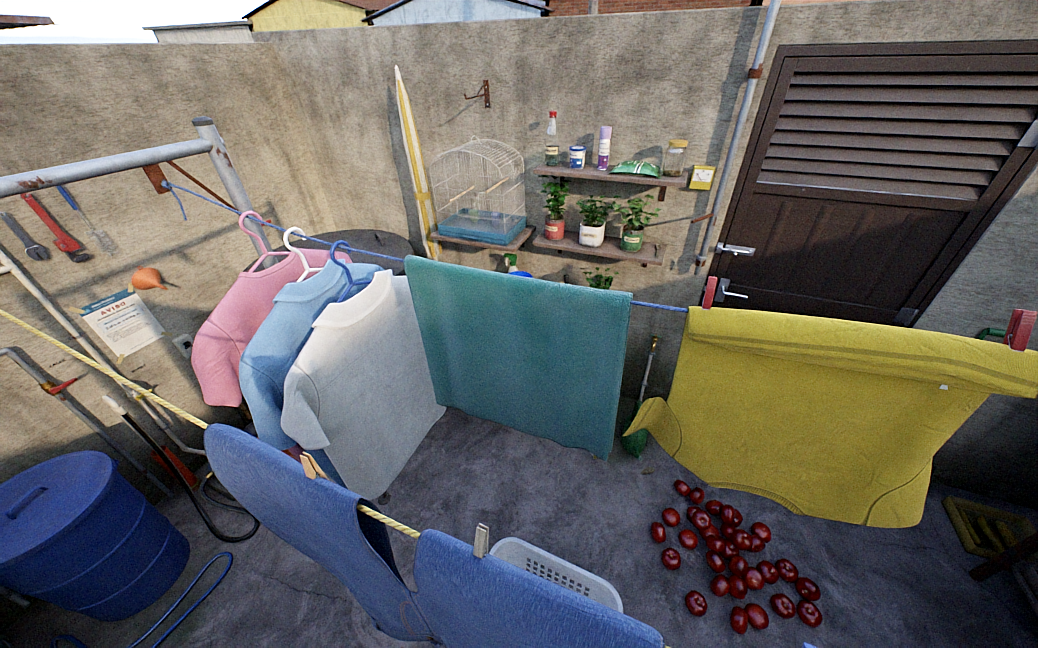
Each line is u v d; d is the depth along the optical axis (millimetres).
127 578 1583
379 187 2446
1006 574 1737
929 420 517
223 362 846
